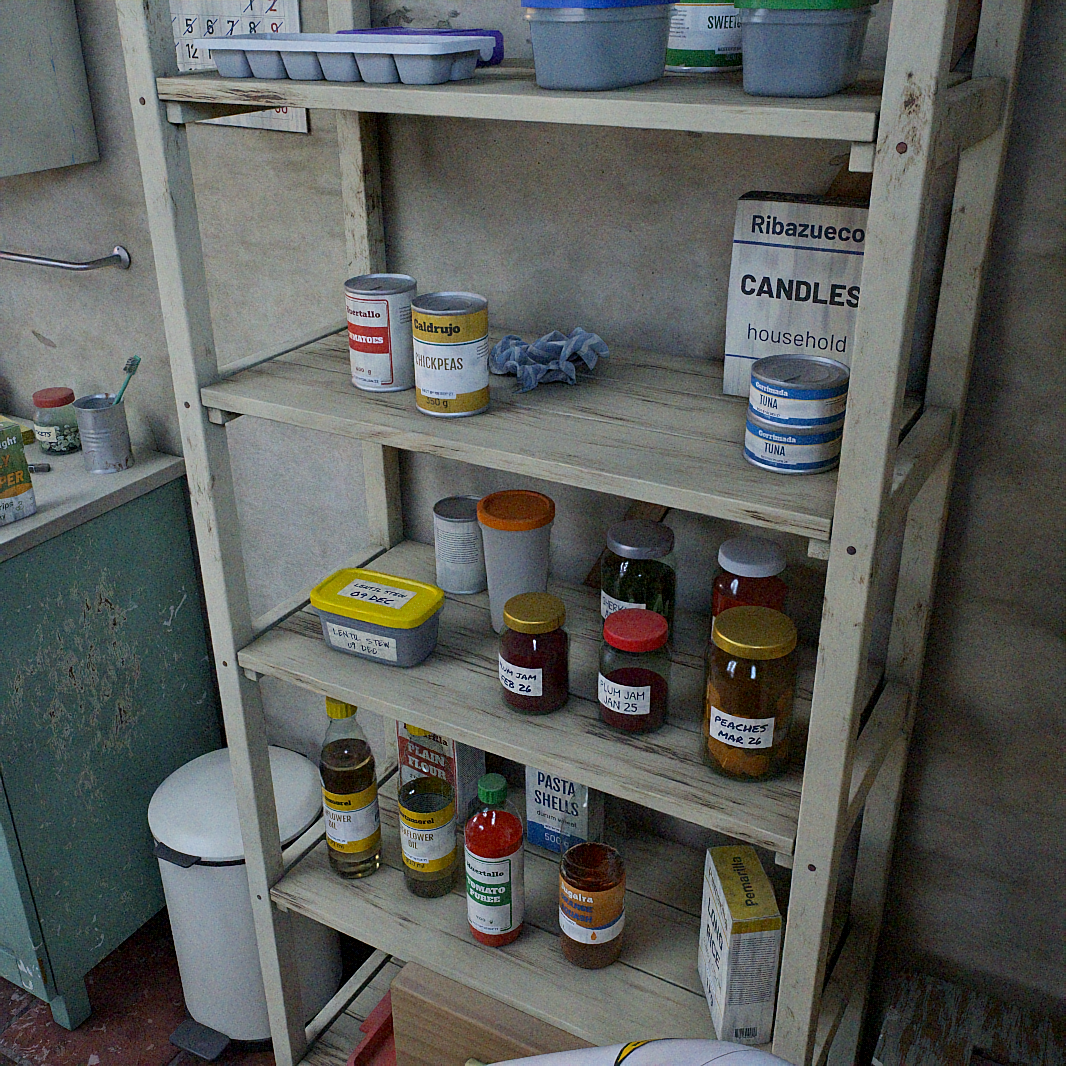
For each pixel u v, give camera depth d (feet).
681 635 4.630
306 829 5.795
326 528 5.728
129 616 5.951
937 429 3.651
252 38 3.747
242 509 5.982
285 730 6.520
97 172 5.565
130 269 5.709
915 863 4.767
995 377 3.863
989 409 3.913
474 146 4.499
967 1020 4.499
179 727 6.456
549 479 3.473
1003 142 3.454
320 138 4.844
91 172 5.585
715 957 4.324
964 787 4.517
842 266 3.605
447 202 4.658
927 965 4.937
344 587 4.521
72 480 5.754
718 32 3.535
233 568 4.443
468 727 4.086
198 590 6.422
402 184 4.731
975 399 3.924
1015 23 3.312
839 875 4.984
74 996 6.242
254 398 3.975
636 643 3.878
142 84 3.661
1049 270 3.656
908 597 4.161
